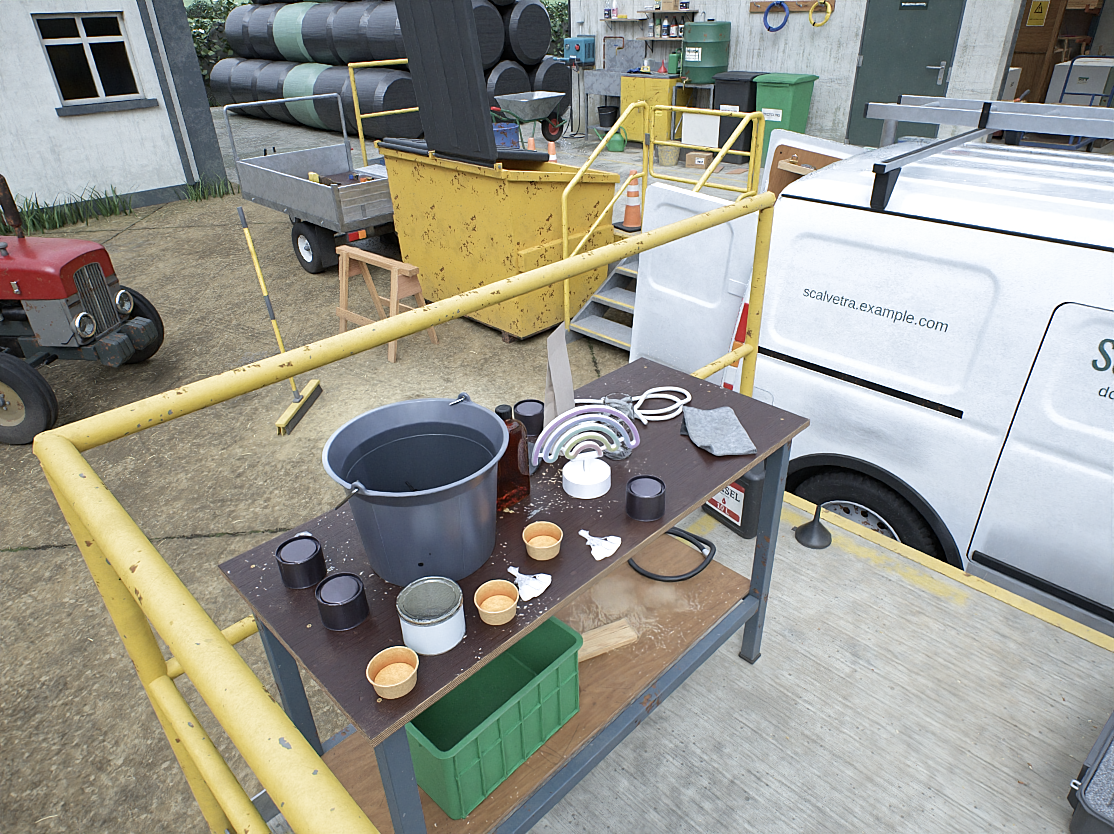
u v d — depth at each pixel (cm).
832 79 773.3
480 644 114.6
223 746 261.5
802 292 276.6
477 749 140.8
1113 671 204.9
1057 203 233.4
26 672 293.1
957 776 178.8
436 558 122.0
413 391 496.9
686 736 190.2
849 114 773.9
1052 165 270.2
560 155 899.8
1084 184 245.9
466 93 456.9
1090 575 231.9
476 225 529.9
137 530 90.8
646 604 195.8
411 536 118.4
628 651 181.9
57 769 255.2
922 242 245.1
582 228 552.7
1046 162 279.1
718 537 259.6
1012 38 666.6
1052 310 221.6
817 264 271.2
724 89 798.9
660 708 197.9
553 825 170.6
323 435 449.0
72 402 495.0
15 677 291.0
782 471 177.5
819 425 284.0
